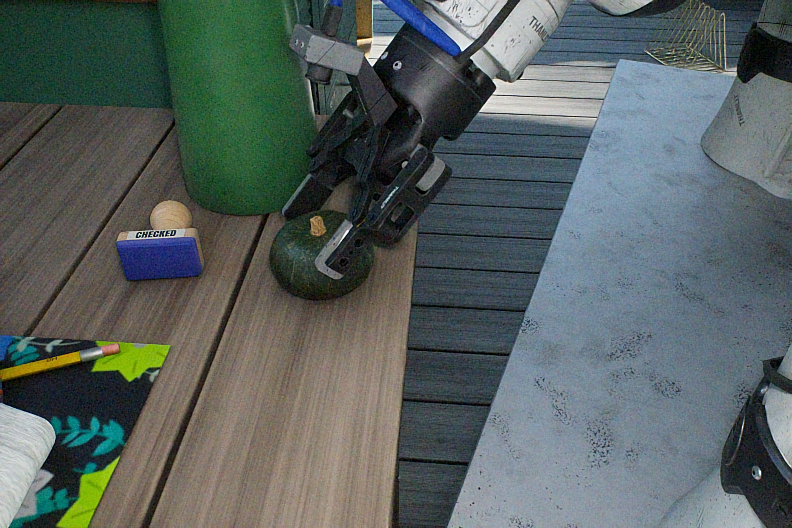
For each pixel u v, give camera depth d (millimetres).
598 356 525
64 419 402
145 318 471
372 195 433
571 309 565
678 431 471
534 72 2691
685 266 609
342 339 457
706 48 2758
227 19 471
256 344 453
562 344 534
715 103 857
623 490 436
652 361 521
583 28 3057
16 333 460
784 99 670
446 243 1839
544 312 562
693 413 483
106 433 395
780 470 289
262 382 428
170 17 482
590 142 780
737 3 3323
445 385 1458
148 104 854
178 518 357
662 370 514
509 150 2223
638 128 806
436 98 425
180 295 490
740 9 3259
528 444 462
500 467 448
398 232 424
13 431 368
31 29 802
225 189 550
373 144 439
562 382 504
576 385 502
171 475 376
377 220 412
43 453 369
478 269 1759
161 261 490
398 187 409
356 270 467
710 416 481
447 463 1319
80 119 694
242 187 548
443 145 2245
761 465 301
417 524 1212
